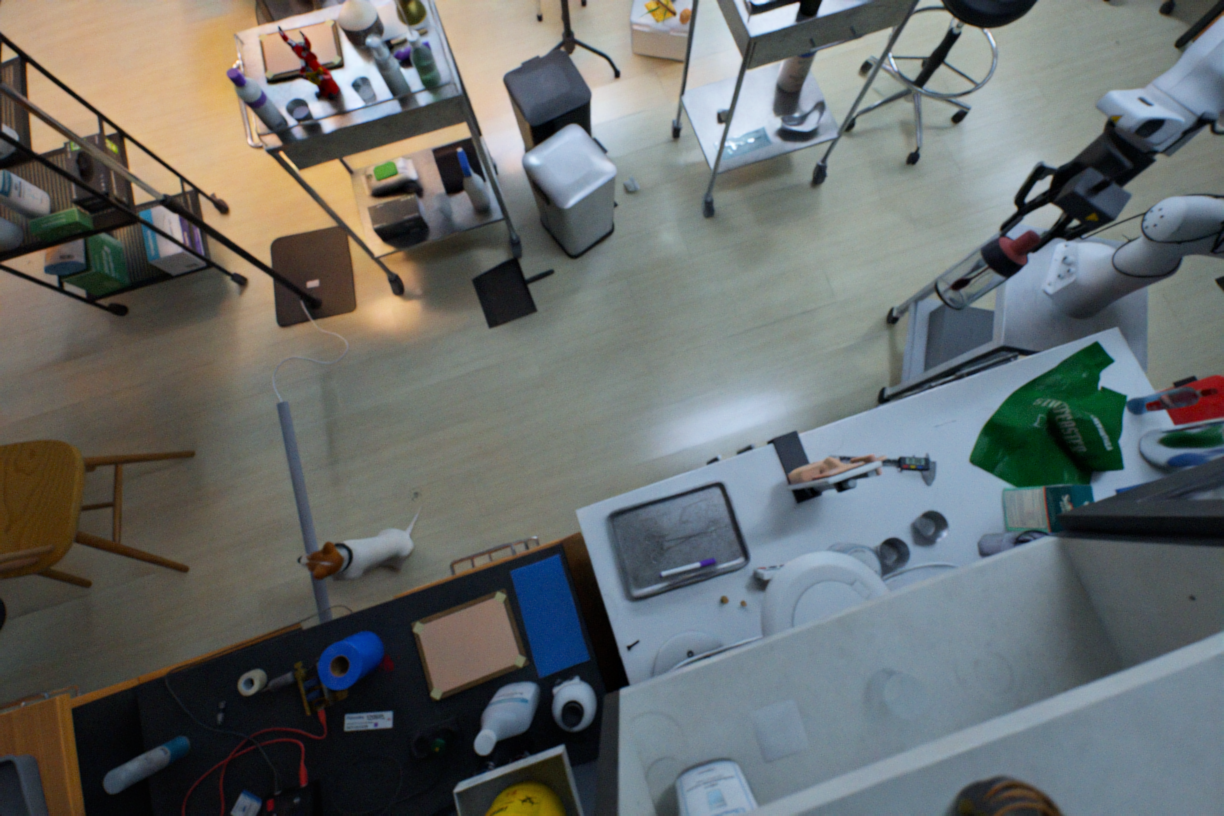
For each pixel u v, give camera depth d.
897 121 2.346
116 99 2.402
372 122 1.389
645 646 1.059
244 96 1.254
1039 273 1.434
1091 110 2.347
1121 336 1.187
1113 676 0.324
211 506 2.013
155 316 2.179
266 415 2.087
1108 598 0.542
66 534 1.555
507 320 2.141
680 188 2.284
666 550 1.095
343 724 1.123
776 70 2.101
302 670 1.133
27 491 1.582
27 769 0.994
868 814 0.295
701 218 2.252
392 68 1.312
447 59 1.374
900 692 0.547
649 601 1.077
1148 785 0.297
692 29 1.795
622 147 2.329
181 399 2.103
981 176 2.284
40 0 2.531
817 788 0.311
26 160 1.439
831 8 1.444
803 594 0.721
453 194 1.995
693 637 1.044
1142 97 0.653
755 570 1.077
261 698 1.136
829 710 0.544
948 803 0.296
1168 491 0.555
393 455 2.049
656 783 0.531
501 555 1.966
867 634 0.559
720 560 1.090
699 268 2.204
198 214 2.098
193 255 1.994
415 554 1.969
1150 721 0.304
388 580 1.950
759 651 0.556
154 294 2.199
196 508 2.012
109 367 2.134
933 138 2.326
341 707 1.131
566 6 2.153
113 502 1.748
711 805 0.453
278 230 2.258
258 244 2.244
